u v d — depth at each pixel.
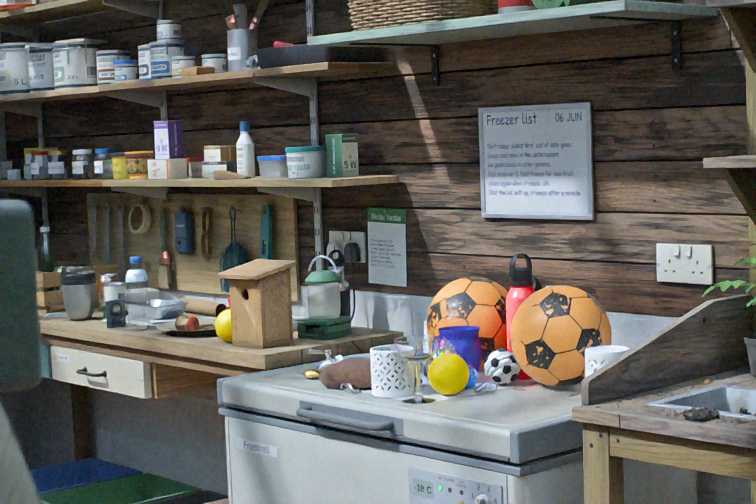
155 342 3.817
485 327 3.212
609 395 2.607
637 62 3.159
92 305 4.261
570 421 2.716
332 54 3.624
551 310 2.967
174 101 4.529
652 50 3.126
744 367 2.899
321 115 3.990
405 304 3.797
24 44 4.885
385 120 3.882
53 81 4.759
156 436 4.775
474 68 3.538
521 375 3.156
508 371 3.062
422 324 3.752
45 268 4.914
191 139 4.476
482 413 2.807
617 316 3.263
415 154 3.719
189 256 4.507
